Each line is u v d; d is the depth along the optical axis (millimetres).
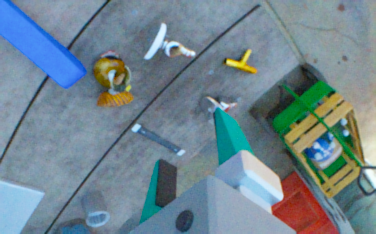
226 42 311
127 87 308
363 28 1036
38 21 209
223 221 72
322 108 1107
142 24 259
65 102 317
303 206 2140
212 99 375
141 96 353
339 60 1273
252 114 1408
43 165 389
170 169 156
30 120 316
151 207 139
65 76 250
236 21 289
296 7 916
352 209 1744
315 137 1129
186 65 332
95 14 237
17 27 180
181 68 332
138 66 310
